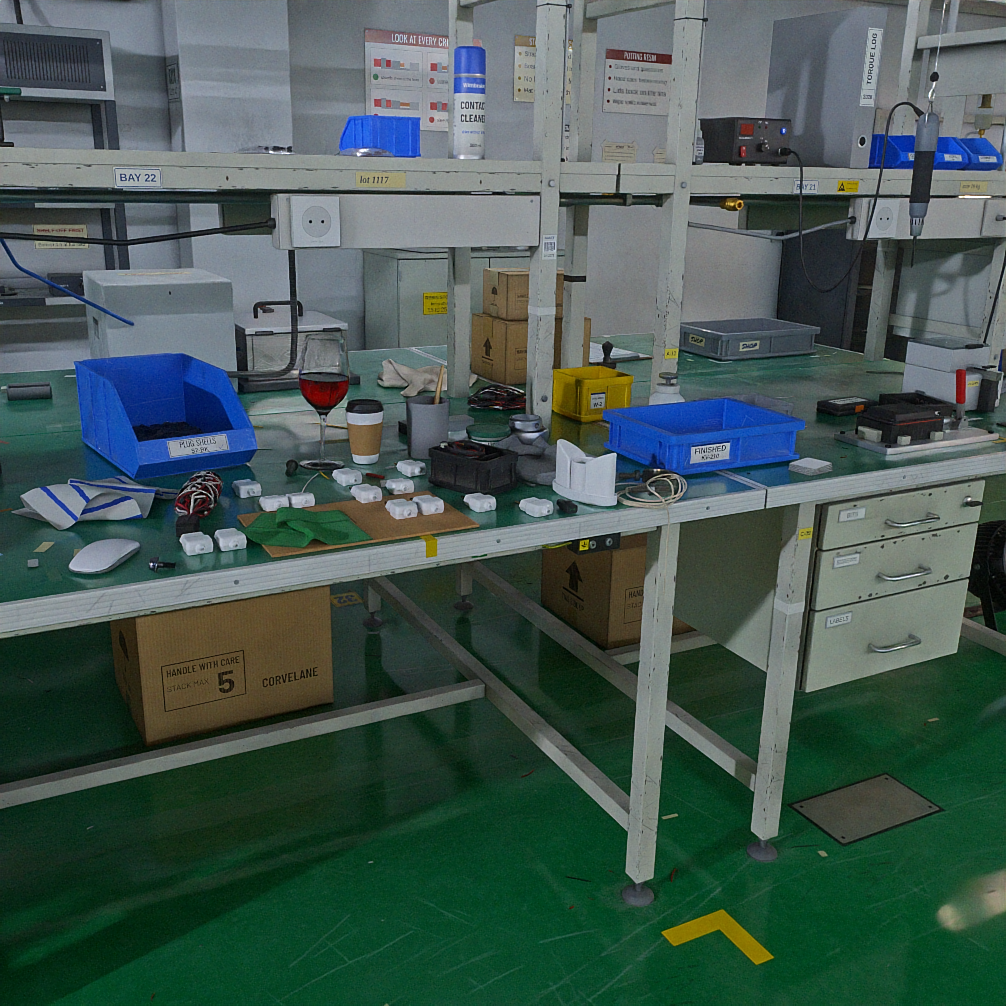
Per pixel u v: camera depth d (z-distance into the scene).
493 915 1.937
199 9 4.206
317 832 2.165
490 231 1.925
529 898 1.984
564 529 1.587
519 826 2.199
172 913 1.926
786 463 1.918
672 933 1.902
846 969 1.827
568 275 2.469
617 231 5.694
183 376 2.026
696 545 2.279
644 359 2.932
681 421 2.049
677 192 2.088
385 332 4.925
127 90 4.409
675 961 1.835
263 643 2.538
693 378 2.686
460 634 3.090
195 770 2.375
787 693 2.005
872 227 2.339
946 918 1.958
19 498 1.629
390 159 1.804
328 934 1.881
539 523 1.566
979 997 1.773
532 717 2.292
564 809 2.260
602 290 5.753
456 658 2.575
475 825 2.199
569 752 2.158
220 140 4.377
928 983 1.800
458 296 2.336
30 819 2.189
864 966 1.835
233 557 1.407
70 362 4.599
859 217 2.330
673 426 2.043
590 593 3.048
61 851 2.091
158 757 2.114
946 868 2.098
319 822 2.198
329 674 2.654
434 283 4.790
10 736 2.499
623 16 5.361
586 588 3.064
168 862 2.064
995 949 1.883
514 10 5.087
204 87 4.293
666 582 1.785
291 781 2.341
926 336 2.868
